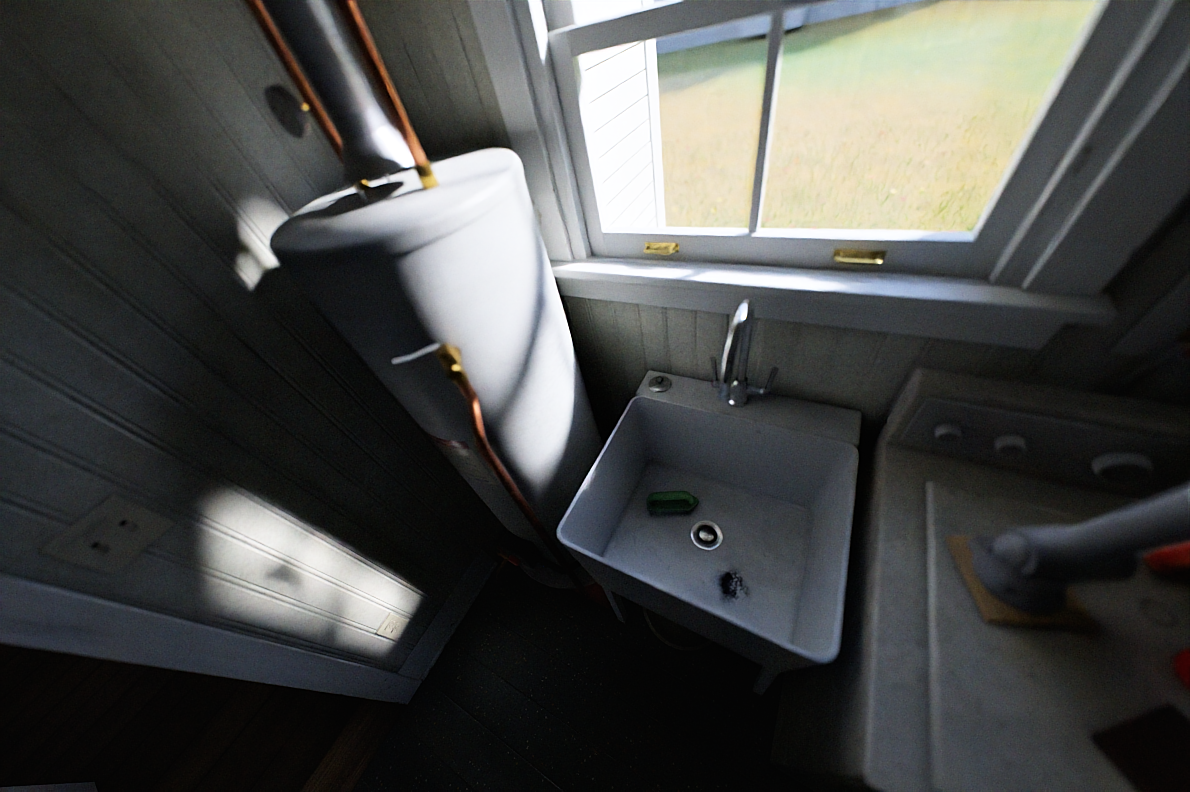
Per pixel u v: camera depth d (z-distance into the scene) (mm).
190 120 666
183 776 1458
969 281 653
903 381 834
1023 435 675
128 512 706
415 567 1366
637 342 1127
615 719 1319
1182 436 576
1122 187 489
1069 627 553
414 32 775
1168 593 557
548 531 1265
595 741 1290
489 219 617
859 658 644
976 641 563
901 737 529
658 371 1177
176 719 1602
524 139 814
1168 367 611
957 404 689
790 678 1166
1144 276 550
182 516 778
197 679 1697
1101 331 617
